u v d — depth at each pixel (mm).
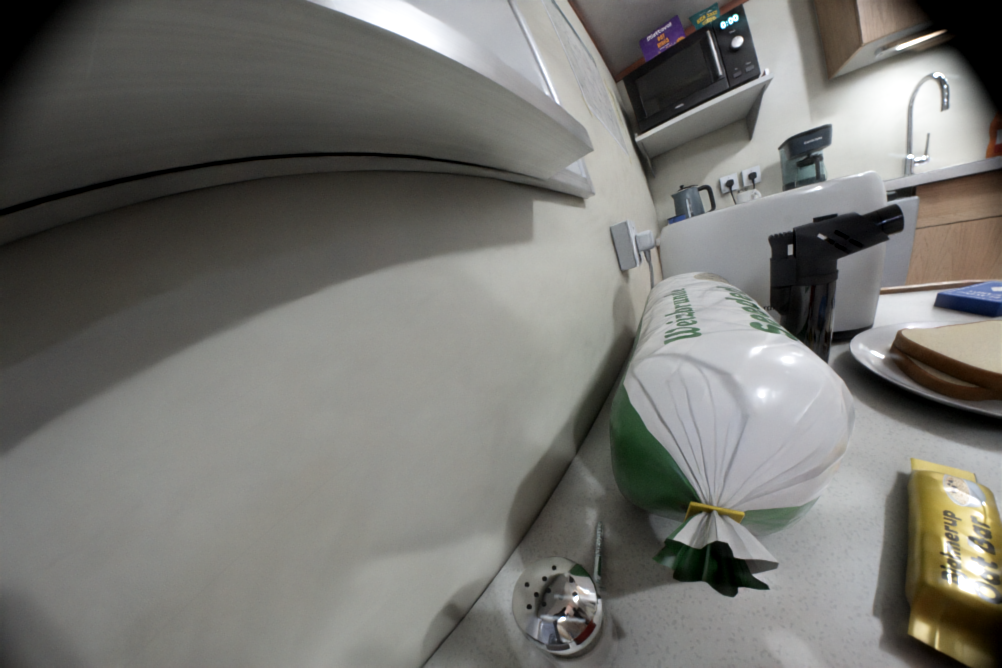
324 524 81
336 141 59
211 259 52
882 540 51
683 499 90
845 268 126
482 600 137
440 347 119
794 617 56
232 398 60
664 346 104
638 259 343
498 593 138
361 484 92
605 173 355
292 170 61
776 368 61
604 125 410
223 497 57
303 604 71
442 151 90
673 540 72
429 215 110
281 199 64
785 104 457
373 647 89
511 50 138
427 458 115
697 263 229
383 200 92
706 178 849
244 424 63
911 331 87
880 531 54
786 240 116
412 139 74
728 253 199
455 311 124
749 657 56
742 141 650
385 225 94
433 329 115
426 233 109
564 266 212
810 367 55
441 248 116
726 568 67
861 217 71
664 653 74
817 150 420
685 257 236
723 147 717
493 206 143
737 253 193
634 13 436
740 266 197
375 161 78
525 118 82
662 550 78
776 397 60
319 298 79
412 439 109
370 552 93
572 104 269
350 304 87
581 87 317
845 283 131
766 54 388
